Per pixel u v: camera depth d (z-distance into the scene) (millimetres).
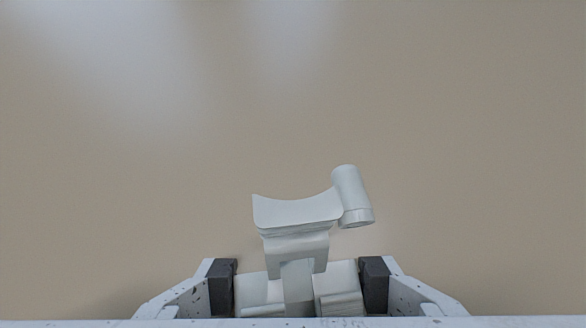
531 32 212
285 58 191
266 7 212
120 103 170
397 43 201
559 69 197
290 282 117
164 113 168
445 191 154
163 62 185
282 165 157
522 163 163
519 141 170
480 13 219
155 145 159
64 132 160
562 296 134
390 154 162
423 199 151
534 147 168
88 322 75
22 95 169
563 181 160
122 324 73
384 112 175
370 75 187
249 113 170
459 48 202
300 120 170
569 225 149
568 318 72
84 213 141
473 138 169
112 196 145
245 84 180
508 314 129
